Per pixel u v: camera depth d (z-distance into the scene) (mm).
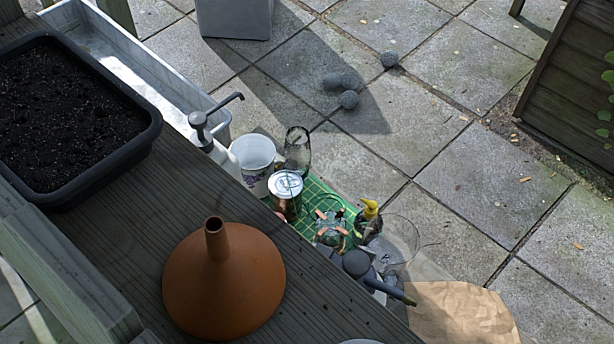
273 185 1316
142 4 3107
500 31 3072
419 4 3179
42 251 339
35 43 757
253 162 1476
